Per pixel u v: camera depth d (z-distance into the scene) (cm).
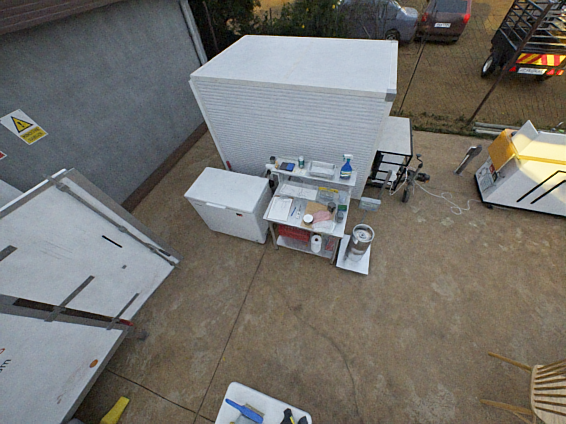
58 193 121.9
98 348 174.2
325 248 258.0
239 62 235.0
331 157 250.2
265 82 201.1
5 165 204.9
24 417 135.5
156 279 210.8
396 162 269.9
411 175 316.7
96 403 199.5
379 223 305.8
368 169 247.5
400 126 283.3
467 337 217.8
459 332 220.8
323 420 185.9
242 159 301.4
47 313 135.8
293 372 207.1
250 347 221.3
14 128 205.2
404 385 197.5
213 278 267.8
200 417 190.6
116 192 312.2
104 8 252.6
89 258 148.4
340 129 217.4
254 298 250.9
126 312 191.5
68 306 146.3
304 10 517.9
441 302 239.0
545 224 292.4
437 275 257.3
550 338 213.9
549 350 208.1
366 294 247.9
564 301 233.6
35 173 226.2
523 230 288.4
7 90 196.5
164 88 351.2
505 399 188.4
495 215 305.0
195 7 486.2
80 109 251.3
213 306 247.5
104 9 252.8
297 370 208.0
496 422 180.1
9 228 108.8
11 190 201.4
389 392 195.0
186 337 229.5
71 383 159.3
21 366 128.8
